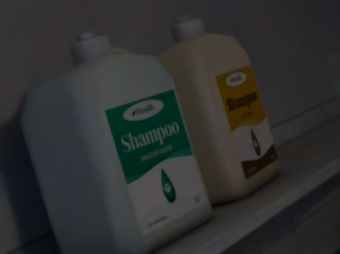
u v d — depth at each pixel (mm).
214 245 975
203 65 1189
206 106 1187
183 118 1101
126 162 994
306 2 2053
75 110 978
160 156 1045
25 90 1179
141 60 1068
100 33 1350
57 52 1253
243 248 1543
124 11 1418
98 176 980
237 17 1745
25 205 1116
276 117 1767
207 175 1203
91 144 977
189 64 1191
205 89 1186
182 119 1098
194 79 1187
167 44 1504
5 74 1154
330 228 1860
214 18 1665
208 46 1219
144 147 1025
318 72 1995
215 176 1198
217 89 1196
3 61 1157
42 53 1226
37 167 1032
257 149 1265
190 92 1192
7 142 1129
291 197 1159
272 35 1861
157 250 1016
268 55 1823
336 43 2042
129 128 1011
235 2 1752
